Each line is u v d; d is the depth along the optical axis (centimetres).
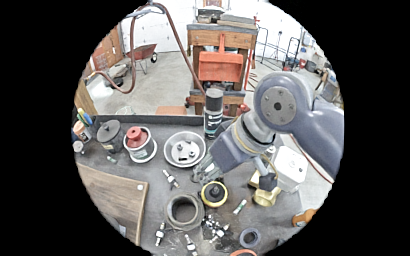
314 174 124.1
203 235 28.4
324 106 9.3
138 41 416.1
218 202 32.3
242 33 89.0
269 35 395.7
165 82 266.0
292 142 161.3
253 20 78.7
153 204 33.8
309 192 108.7
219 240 27.3
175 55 419.8
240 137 17.0
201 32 90.0
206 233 28.9
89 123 40.2
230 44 97.1
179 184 39.3
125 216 27.8
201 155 43.8
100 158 42.4
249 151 17.3
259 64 385.3
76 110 158.7
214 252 24.6
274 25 360.3
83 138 44.7
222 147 18.7
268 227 29.1
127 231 24.5
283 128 12.0
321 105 9.6
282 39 397.2
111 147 42.3
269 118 12.5
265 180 17.0
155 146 48.3
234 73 116.8
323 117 8.6
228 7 328.7
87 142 47.1
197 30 88.7
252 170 43.4
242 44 96.2
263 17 344.4
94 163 40.3
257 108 13.6
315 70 460.8
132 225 26.3
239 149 17.6
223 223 31.0
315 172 125.9
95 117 46.2
